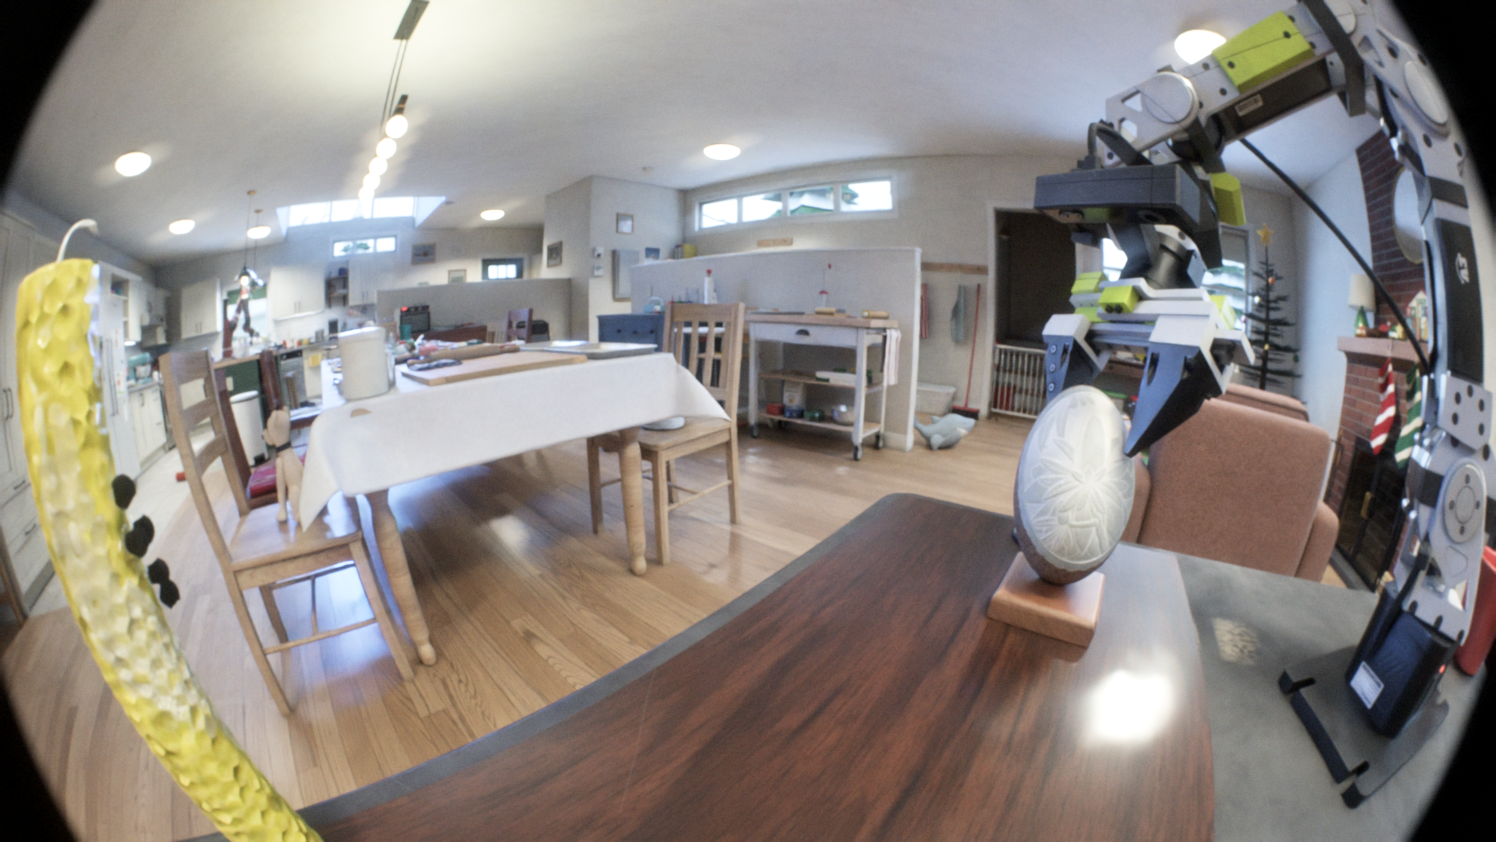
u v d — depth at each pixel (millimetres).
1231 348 141
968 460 2938
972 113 2789
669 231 6071
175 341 2951
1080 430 225
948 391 4150
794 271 3406
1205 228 179
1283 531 566
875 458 2990
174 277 2696
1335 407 1288
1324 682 80
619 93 2813
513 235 7611
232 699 577
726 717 196
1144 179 161
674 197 6000
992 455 3041
